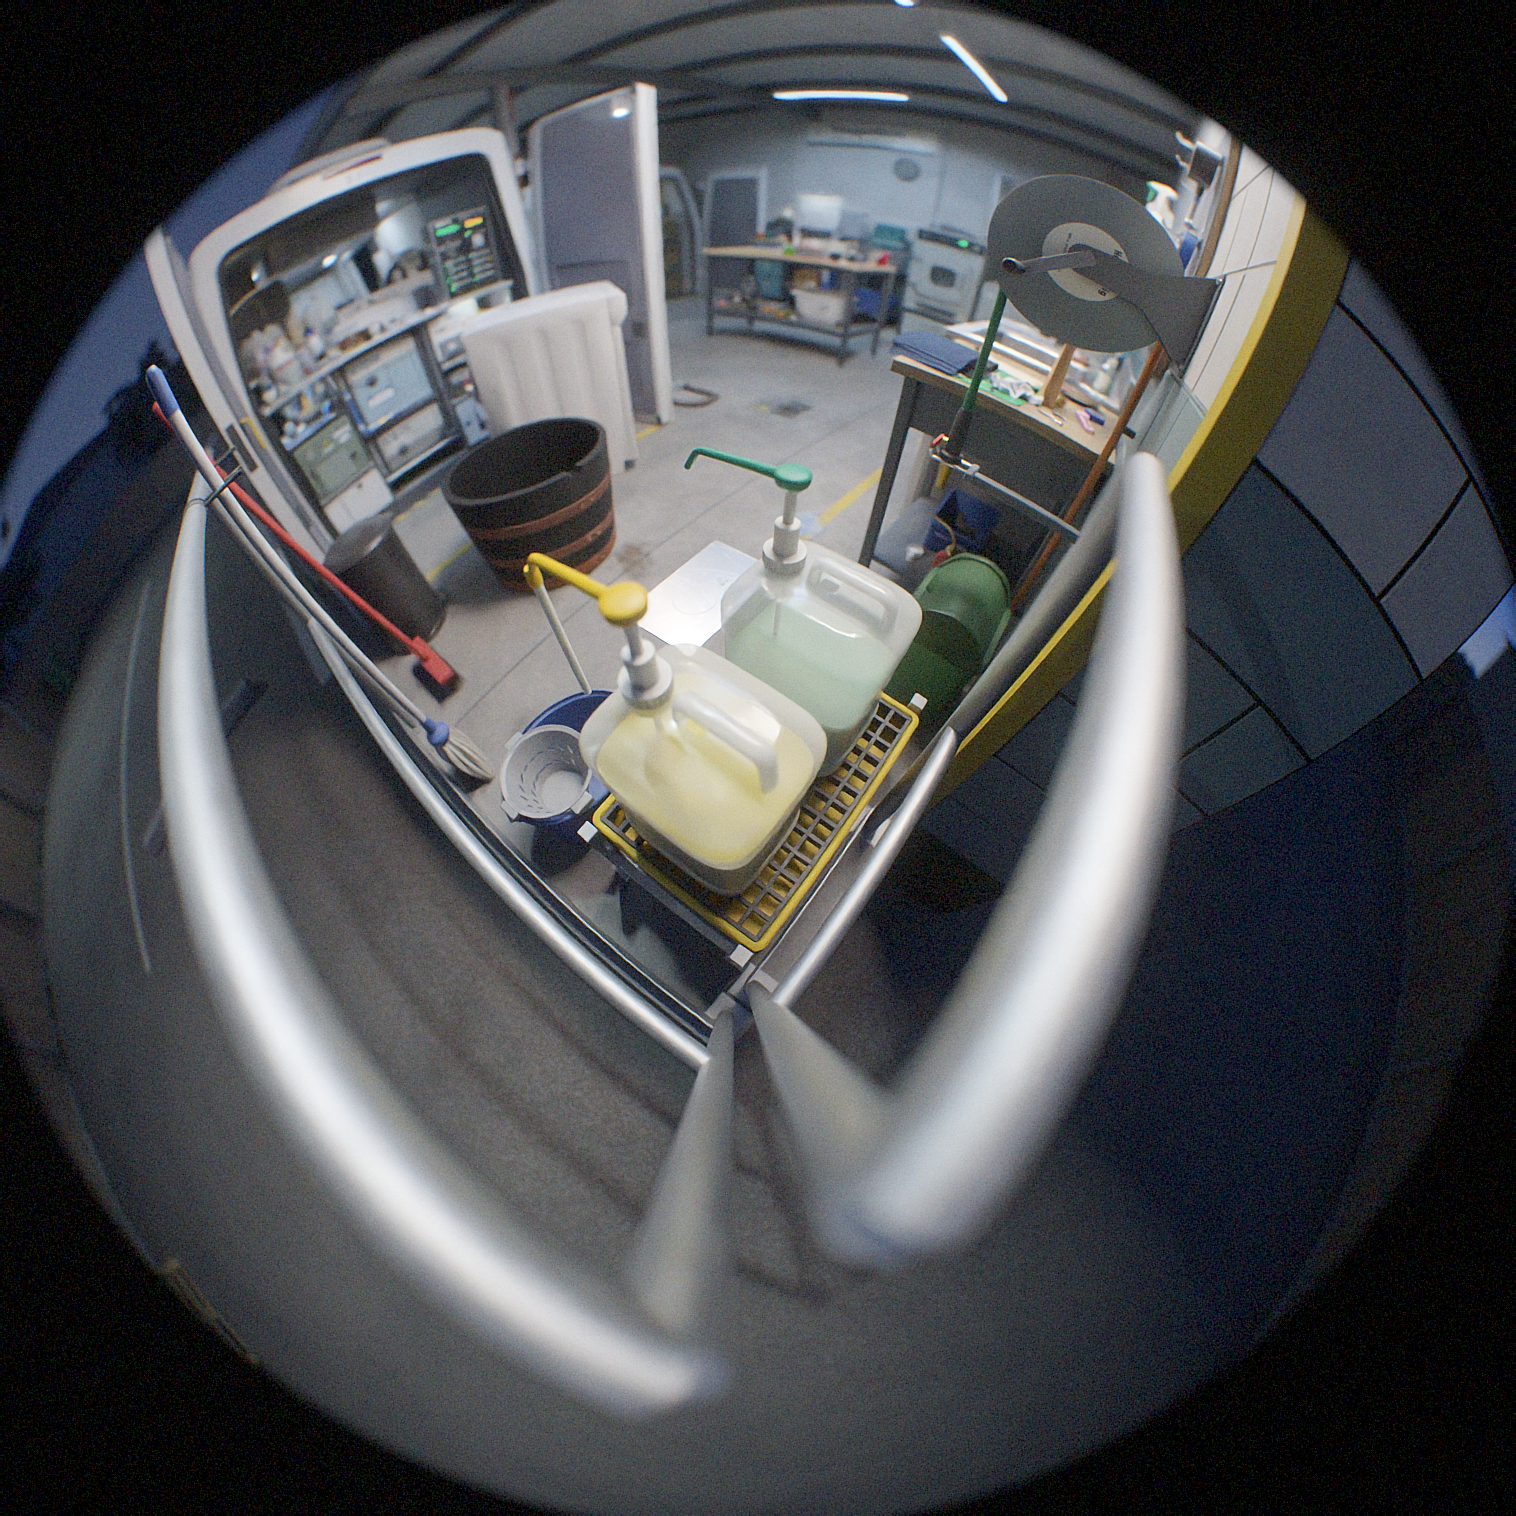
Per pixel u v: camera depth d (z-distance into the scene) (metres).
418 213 1.003
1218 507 0.261
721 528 1.721
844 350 2.565
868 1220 0.080
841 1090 0.150
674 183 2.736
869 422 2.236
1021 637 0.484
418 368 1.542
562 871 1.141
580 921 1.088
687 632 0.889
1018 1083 0.080
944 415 0.855
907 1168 0.077
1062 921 0.101
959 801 0.996
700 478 1.890
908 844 1.342
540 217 1.103
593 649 1.449
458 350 1.628
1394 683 0.153
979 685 0.594
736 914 0.920
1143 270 0.235
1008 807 0.888
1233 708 0.386
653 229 1.132
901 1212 0.068
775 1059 0.257
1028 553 1.413
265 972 0.088
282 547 1.317
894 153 1.736
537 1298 0.055
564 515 1.298
